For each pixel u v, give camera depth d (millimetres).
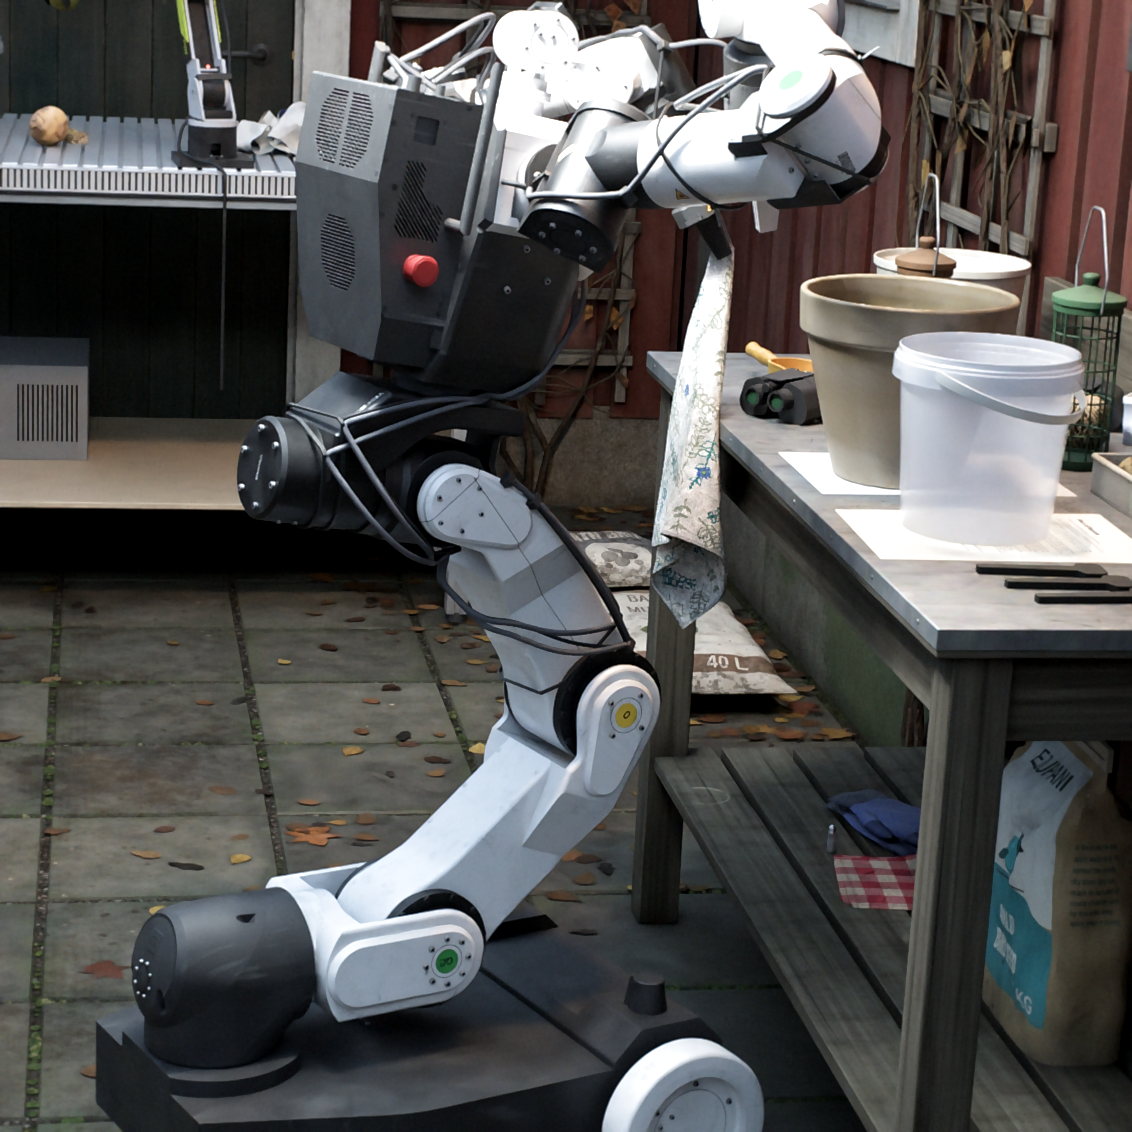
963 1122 2659
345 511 2960
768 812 3722
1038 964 2971
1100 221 3764
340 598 5635
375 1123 2976
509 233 2889
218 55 5262
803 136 2609
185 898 4013
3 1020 3567
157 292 6259
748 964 3871
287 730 4785
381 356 2903
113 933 3865
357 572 5841
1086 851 2926
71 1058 3466
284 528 6182
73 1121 3297
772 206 2687
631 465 6554
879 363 2990
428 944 3095
